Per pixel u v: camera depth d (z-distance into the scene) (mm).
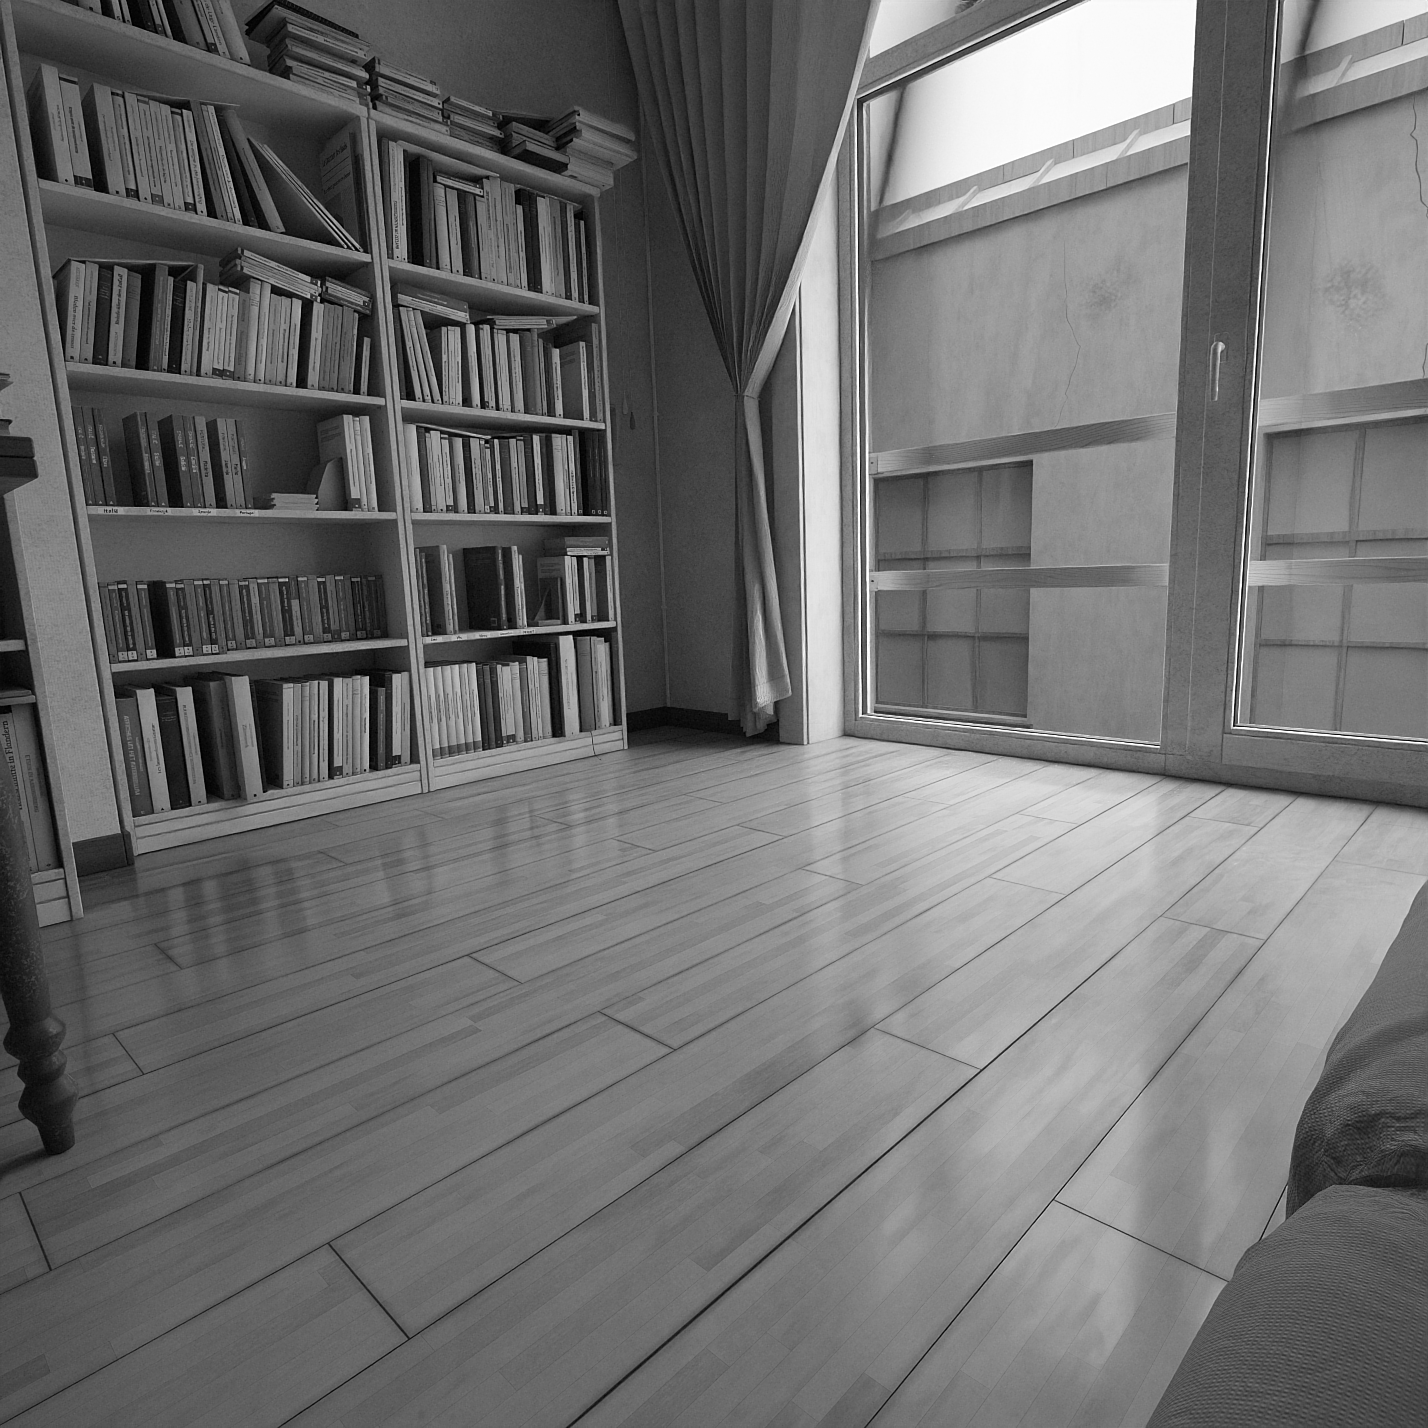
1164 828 1945
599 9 2967
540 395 2677
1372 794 2090
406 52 2524
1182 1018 1150
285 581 2296
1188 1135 919
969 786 2367
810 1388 652
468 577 2742
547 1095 1030
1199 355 2206
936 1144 919
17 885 907
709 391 3079
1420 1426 200
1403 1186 301
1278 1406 210
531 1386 662
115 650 1956
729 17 2620
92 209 1902
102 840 1902
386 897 1694
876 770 2587
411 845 2020
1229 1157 884
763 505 2868
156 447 1979
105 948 1501
